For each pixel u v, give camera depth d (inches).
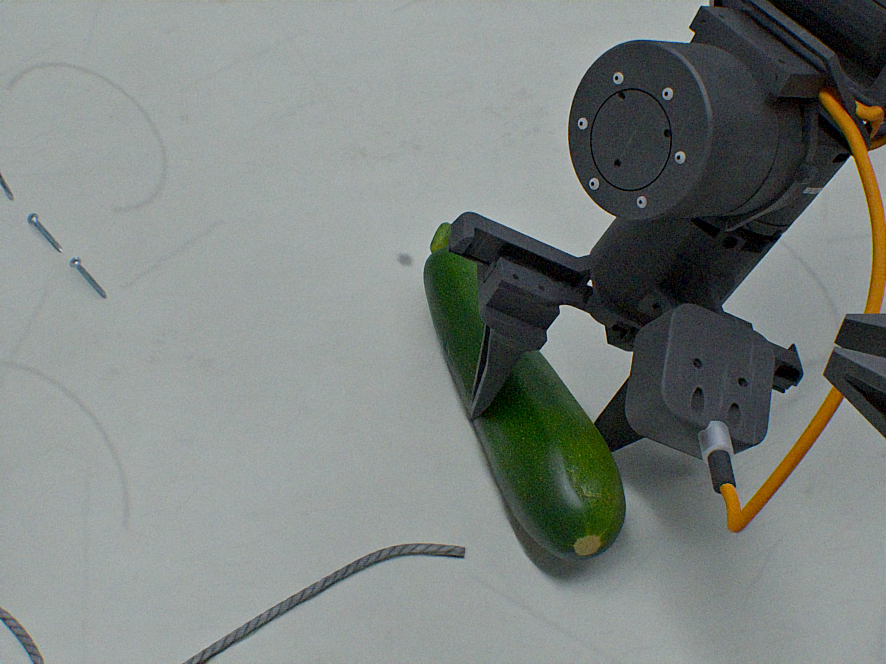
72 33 34.30
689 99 18.76
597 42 33.50
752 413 20.62
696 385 20.34
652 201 19.34
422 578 25.15
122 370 28.13
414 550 25.31
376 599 24.93
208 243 30.08
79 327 28.82
